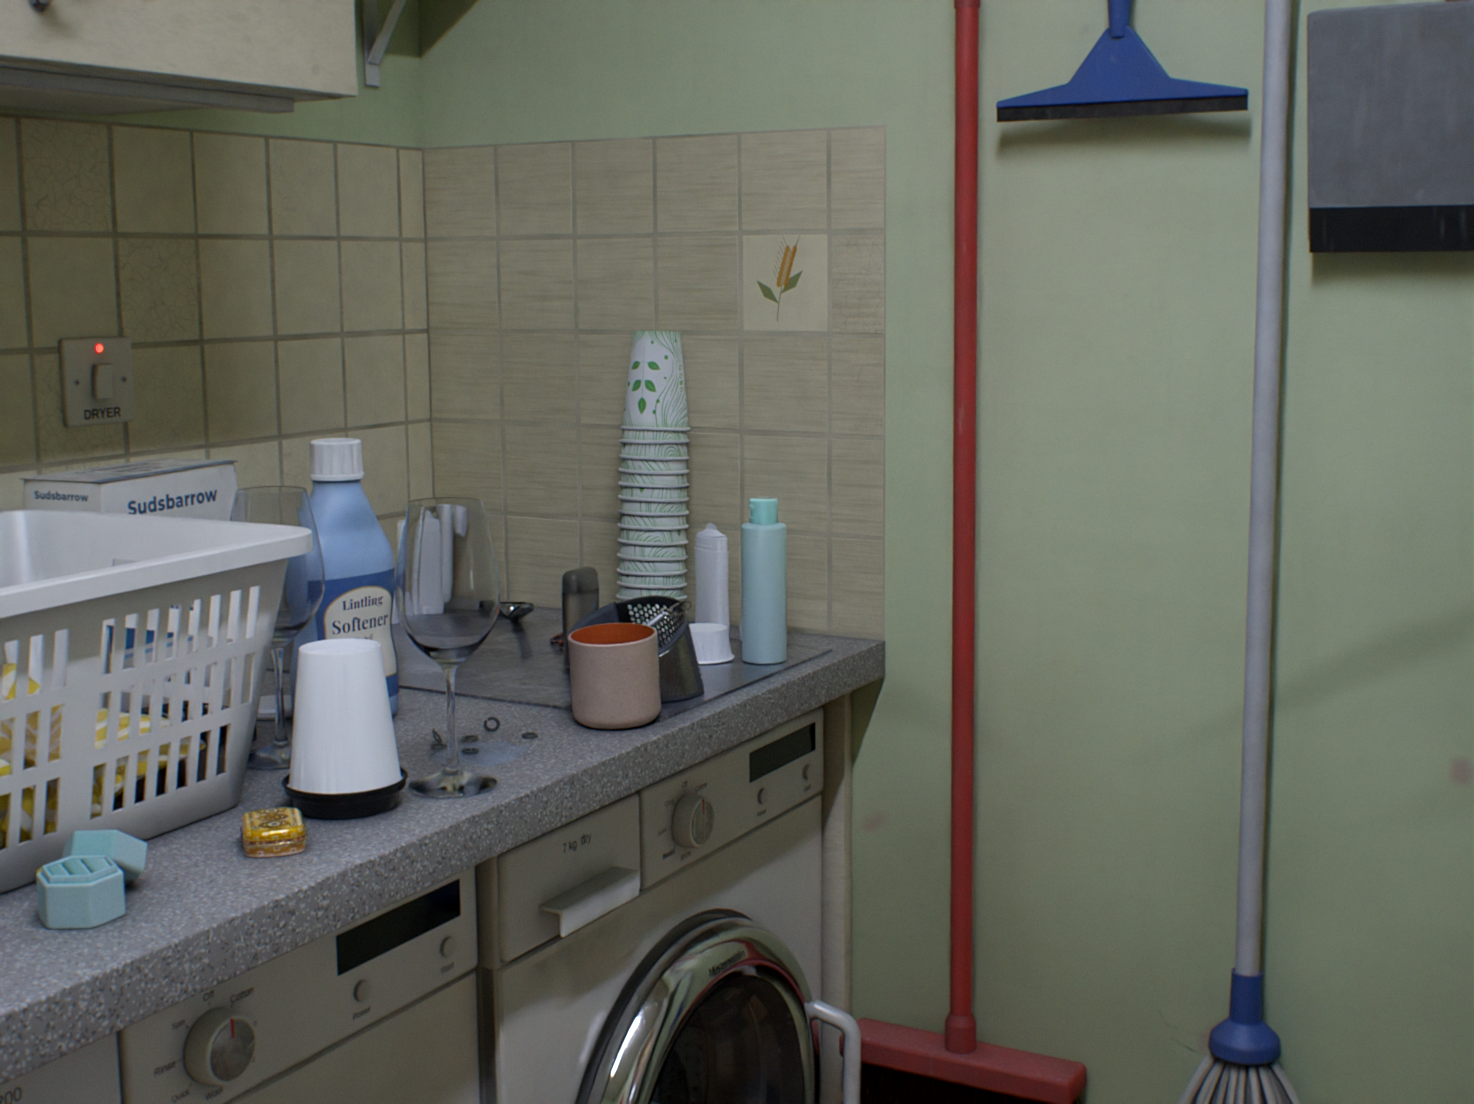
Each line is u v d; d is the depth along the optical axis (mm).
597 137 2118
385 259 2194
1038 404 1901
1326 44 1653
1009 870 1986
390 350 2212
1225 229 1785
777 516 1881
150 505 1640
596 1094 1654
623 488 2060
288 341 2059
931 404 1959
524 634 2054
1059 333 1880
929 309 1946
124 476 1619
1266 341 1722
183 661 1313
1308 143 1686
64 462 1798
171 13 1463
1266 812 1840
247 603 1361
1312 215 1705
